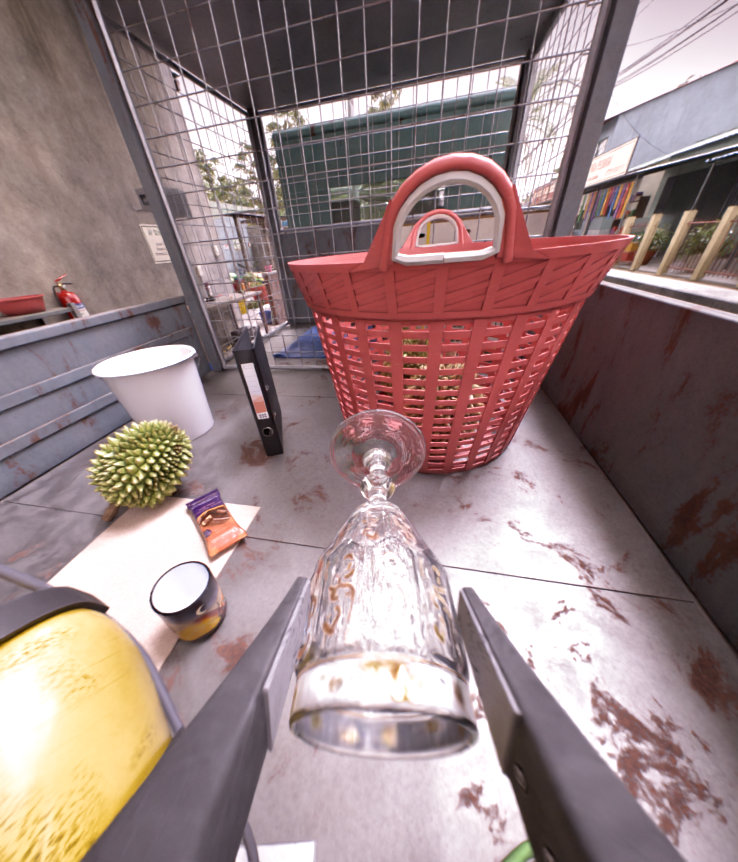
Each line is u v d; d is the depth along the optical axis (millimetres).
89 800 93
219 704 58
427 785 318
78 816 90
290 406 1115
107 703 113
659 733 337
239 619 478
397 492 691
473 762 329
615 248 430
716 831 281
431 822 298
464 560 534
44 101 2225
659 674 381
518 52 1362
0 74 1995
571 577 494
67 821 87
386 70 1410
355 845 290
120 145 2780
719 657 390
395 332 500
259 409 763
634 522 574
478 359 507
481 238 1081
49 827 84
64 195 2382
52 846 83
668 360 528
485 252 372
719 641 405
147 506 710
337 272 463
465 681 90
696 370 473
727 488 414
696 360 474
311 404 1116
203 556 579
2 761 86
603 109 765
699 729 337
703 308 482
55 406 877
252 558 571
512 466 737
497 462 754
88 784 95
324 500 688
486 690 73
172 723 160
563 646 414
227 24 1042
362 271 437
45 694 100
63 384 889
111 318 1010
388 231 373
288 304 2259
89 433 972
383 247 391
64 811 88
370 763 335
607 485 660
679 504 488
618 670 387
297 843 283
